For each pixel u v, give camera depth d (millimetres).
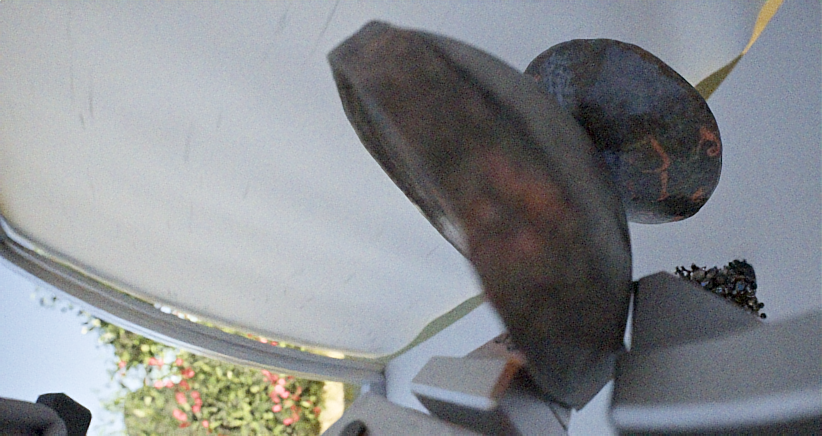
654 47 159
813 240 75
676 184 68
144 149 161
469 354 58
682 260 165
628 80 62
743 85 140
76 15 82
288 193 211
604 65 67
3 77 76
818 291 65
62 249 207
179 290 283
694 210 73
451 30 150
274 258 272
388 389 435
